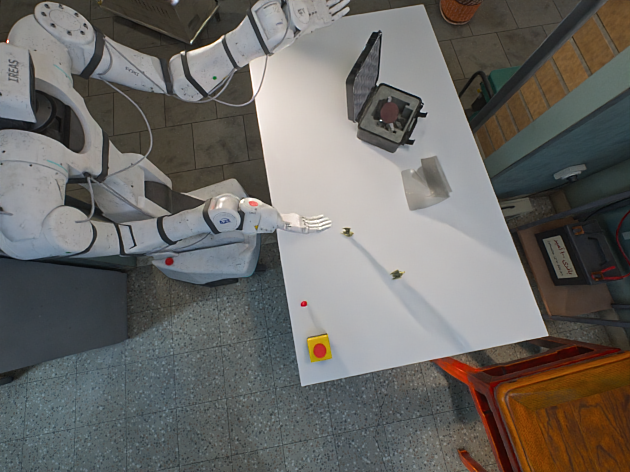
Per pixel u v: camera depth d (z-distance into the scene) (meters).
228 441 1.434
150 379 1.510
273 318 1.582
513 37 2.057
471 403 1.465
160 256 1.241
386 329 0.828
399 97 0.949
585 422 0.886
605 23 0.700
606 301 1.472
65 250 0.475
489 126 1.156
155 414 1.468
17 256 0.465
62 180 0.490
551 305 1.470
